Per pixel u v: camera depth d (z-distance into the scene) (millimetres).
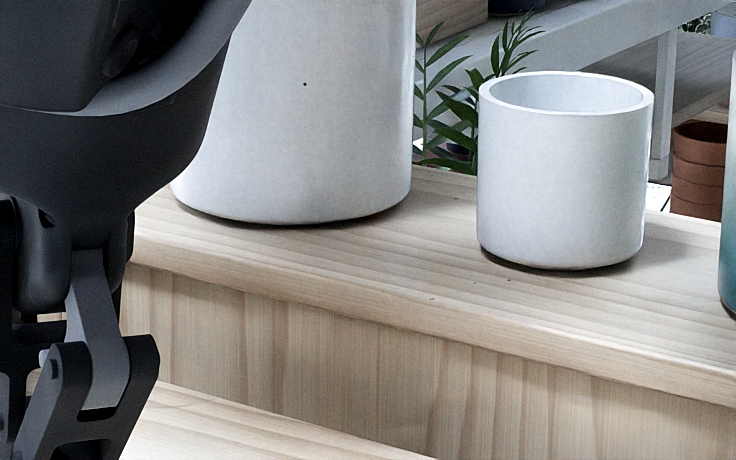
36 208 451
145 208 1027
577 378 868
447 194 1059
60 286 452
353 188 991
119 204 446
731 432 832
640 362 841
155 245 982
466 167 1210
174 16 400
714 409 833
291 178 978
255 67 961
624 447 864
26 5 366
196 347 993
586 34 1778
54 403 445
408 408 927
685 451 847
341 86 969
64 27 371
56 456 477
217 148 984
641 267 945
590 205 915
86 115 406
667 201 3594
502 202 929
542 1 1776
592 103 978
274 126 970
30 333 487
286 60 958
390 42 982
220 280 963
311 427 900
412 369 919
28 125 423
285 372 964
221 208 994
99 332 446
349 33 962
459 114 1217
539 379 880
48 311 479
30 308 475
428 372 914
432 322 897
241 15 396
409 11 995
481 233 951
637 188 930
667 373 835
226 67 967
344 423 951
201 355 992
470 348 897
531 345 870
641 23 1886
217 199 994
